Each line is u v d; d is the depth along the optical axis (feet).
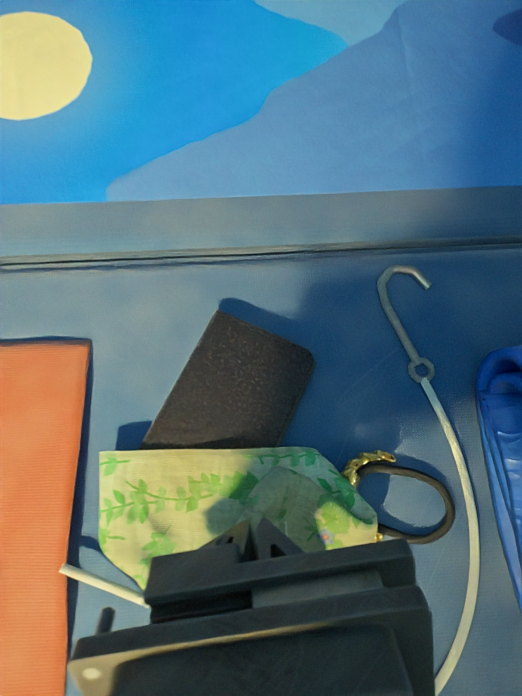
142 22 1.310
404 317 1.077
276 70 1.272
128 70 1.261
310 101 1.244
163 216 1.140
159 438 0.944
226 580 0.501
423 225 1.153
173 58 1.276
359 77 1.270
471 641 0.892
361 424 1.005
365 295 1.091
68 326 1.055
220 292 1.086
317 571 0.494
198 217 1.141
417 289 1.098
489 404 0.954
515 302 1.093
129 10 1.321
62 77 1.250
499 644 0.891
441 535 0.928
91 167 1.172
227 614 0.466
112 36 1.293
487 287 1.103
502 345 1.062
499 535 0.946
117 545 0.874
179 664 0.444
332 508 0.863
